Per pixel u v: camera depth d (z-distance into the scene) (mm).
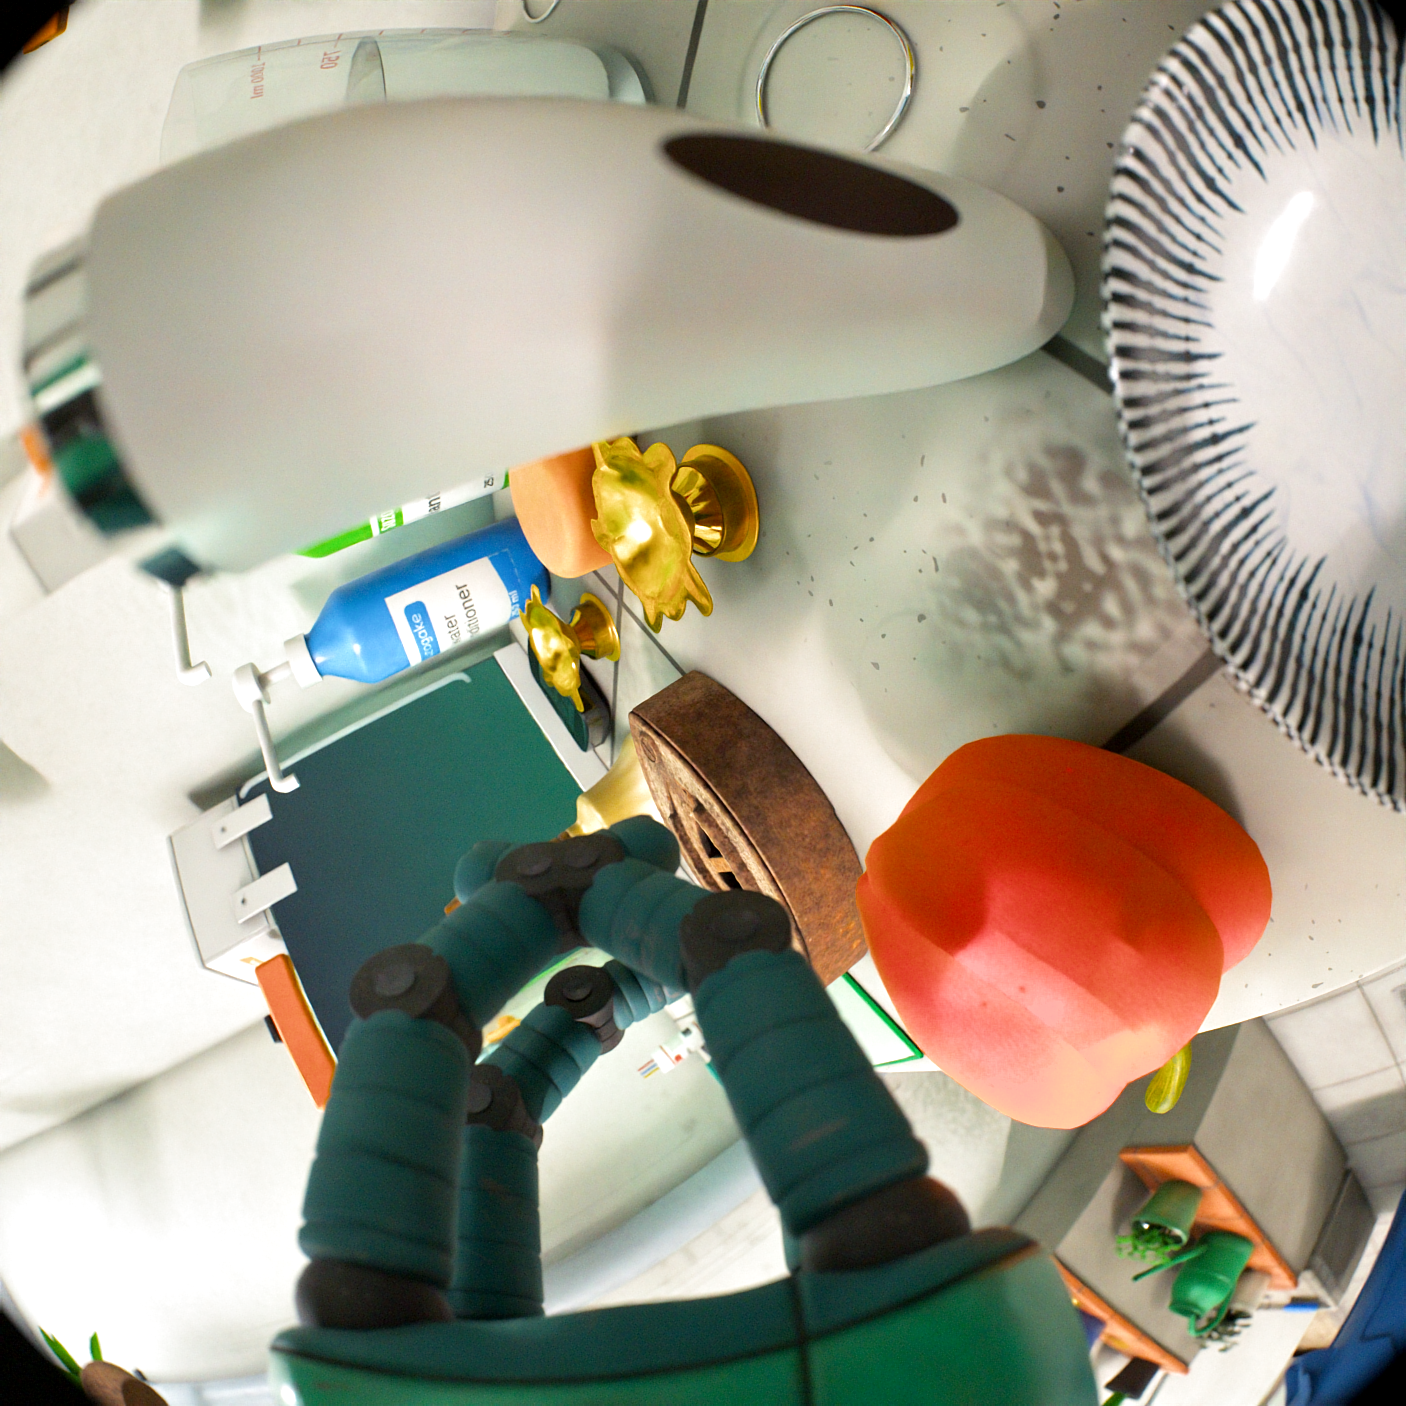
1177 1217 482
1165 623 96
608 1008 111
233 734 379
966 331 60
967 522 125
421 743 439
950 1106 884
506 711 473
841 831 223
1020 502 112
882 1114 52
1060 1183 732
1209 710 94
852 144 92
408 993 70
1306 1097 576
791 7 73
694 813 228
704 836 255
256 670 288
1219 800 97
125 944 387
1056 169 66
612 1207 702
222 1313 303
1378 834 63
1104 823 88
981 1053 85
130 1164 421
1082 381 88
